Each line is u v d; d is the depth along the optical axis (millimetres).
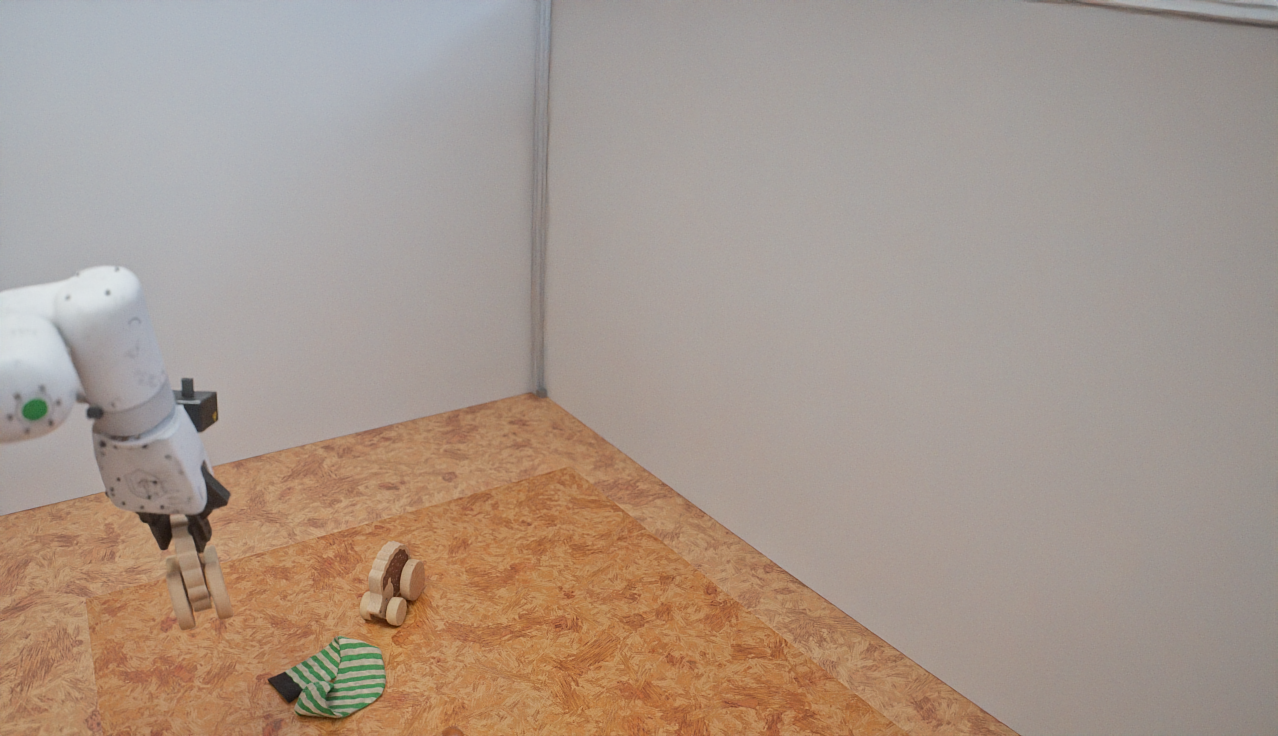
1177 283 718
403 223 1533
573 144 1554
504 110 1573
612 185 1474
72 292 574
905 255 992
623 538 1350
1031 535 910
